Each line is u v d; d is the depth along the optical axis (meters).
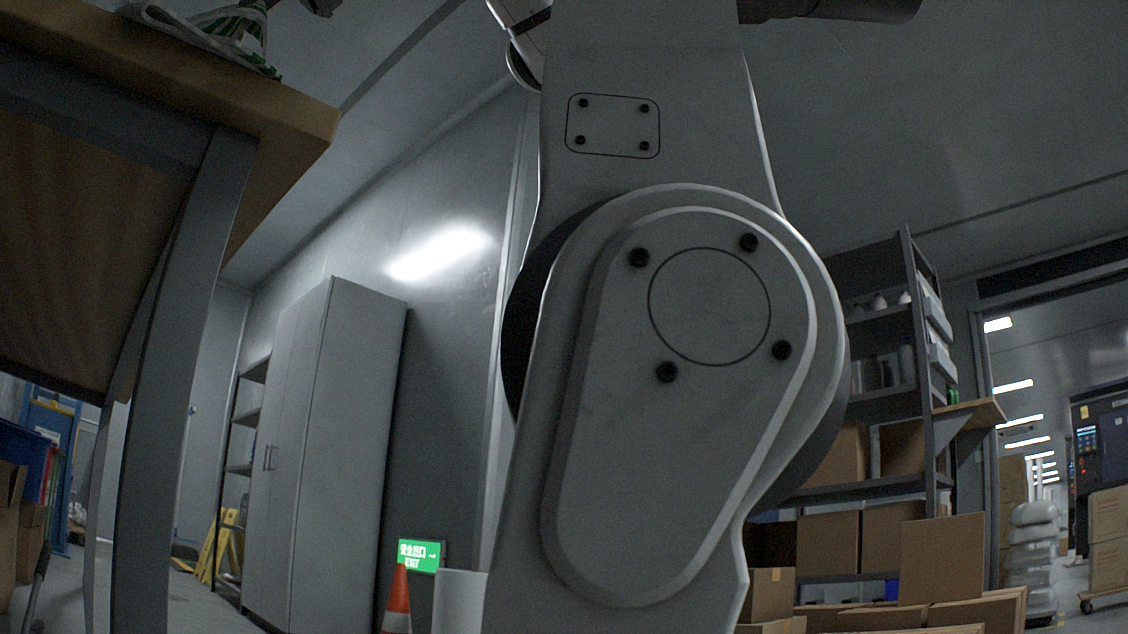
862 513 2.218
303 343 2.971
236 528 3.281
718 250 0.220
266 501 2.851
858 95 2.984
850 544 2.160
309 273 4.712
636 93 0.306
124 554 0.302
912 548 1.549
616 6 0.316
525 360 0.238
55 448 1.853
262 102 0.405
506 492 0.201
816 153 3.529
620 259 0.218
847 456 2.306
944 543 1.489
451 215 3.186
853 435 2.314
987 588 3.714
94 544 1.414
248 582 2.837
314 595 2.500
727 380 0.204
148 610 0.303
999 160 3.205
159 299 0.358
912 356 2.278
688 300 0.213
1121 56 2.031
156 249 0.614
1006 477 4.171
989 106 2.789
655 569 0.183
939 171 3.459
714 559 0.192
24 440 1.428
